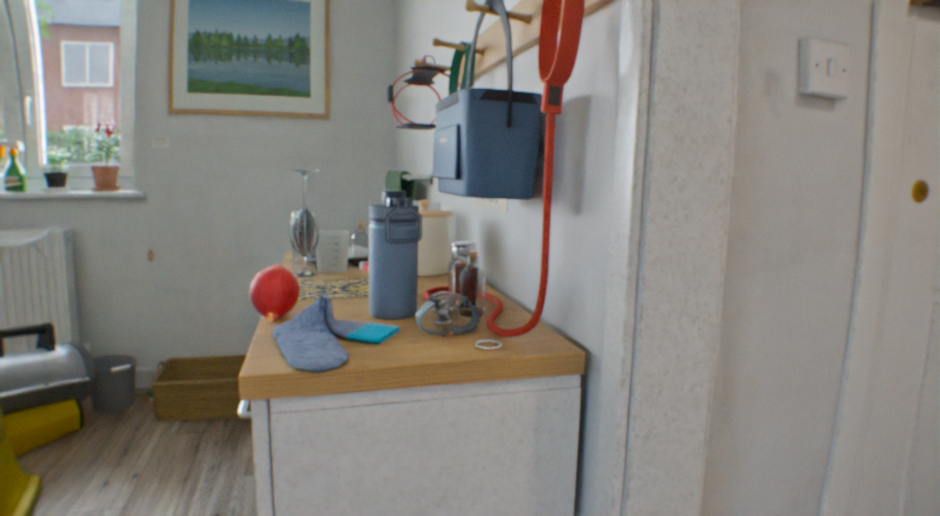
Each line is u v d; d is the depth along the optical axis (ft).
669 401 2.141
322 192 8.808
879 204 2.947
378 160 8.972
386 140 8.963
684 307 2.102
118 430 6.970
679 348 2.121
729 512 2.998
